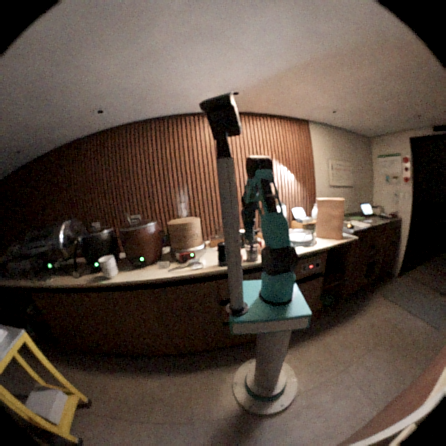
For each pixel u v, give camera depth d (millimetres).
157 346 1080
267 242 573
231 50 541
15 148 648
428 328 557
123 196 1360
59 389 452
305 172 1595
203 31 396
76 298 881
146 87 770
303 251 1060
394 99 588
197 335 1103
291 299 567
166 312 1012
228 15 305
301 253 1047
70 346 965
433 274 1093
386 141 1355
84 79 479
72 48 243
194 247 1153
